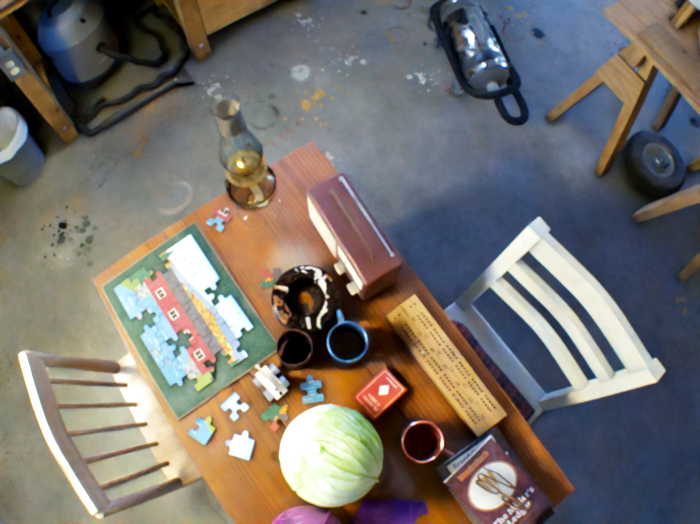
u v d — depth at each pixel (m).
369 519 0.938
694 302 1.895
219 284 1.099
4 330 1.774
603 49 2.306
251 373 1.047
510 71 2.008
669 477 1.667
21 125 1.750
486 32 1.894
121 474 1.633
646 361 0.865
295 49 2.220
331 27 2.269
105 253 1.891
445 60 2.224
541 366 1.803
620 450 1.704
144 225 1.932
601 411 1.752
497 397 1.044
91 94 2.132
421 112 2.126
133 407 1.282
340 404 1.033
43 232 1.911
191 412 1.016
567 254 0.927
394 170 2.033
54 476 1.609
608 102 2.195
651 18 1.462
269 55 2.206
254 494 0.969
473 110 2.140
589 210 2.008
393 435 1.016
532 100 2.172
